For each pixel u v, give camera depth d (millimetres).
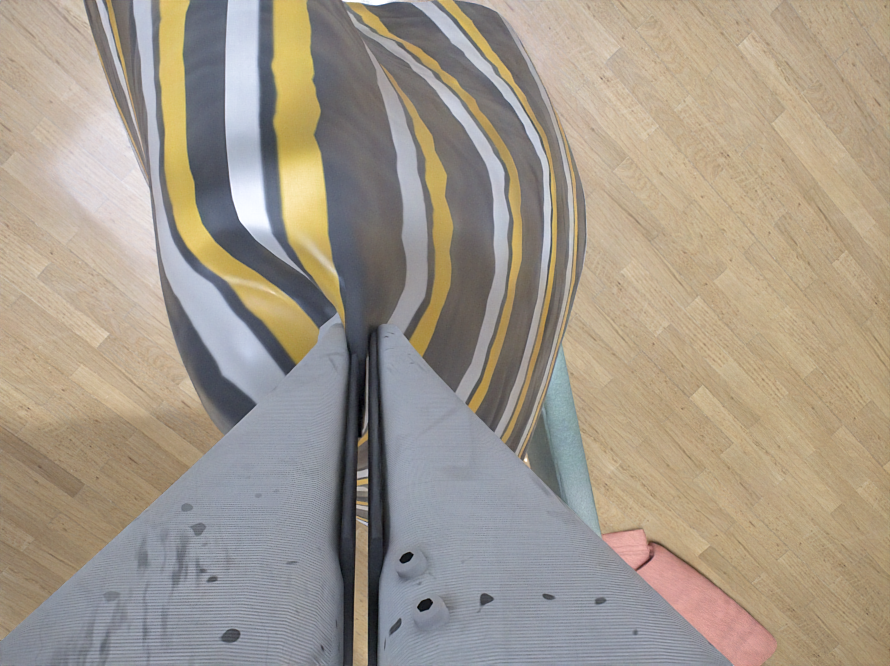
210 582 70
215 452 92
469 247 185
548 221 267
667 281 607
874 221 614
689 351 627
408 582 73
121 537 76
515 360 230
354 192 137
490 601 69
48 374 567
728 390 642
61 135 521
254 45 153
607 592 71
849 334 641
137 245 548
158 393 581
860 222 613
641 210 587
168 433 591
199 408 589
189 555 73
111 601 67
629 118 565
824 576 711
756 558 696
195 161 141
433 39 323
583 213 354
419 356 122
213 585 69
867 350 647
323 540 79
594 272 597
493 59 327
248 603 67
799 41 565
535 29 539
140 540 75
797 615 721
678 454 654
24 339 557
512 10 533
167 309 156
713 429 651
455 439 96
